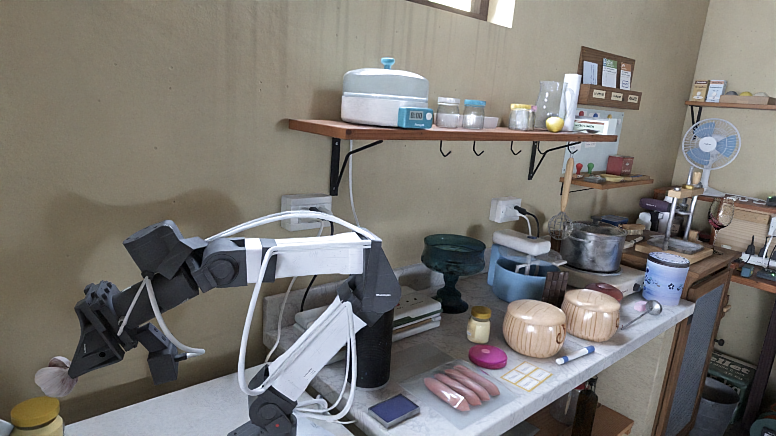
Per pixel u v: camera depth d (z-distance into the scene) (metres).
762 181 2.610
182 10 0.986
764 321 2.660
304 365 0.807
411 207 1.541
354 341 0.749
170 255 0.700
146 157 1.004
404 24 1.363
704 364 2.099
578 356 1.250
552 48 1.846
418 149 1.504
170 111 1.014
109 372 1.051
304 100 1.212
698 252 1.883
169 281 0.710
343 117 1.165
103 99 0.931
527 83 1.792
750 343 2.718
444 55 1.488
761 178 2.612
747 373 2.566
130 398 1.093
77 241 0.956
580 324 1.344
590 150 2.201
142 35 0.951
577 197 2.228
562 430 1.707
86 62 0.901
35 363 0.956
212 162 1.095
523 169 1.899
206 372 1.203
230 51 1.066
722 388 2.465
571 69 1.962
